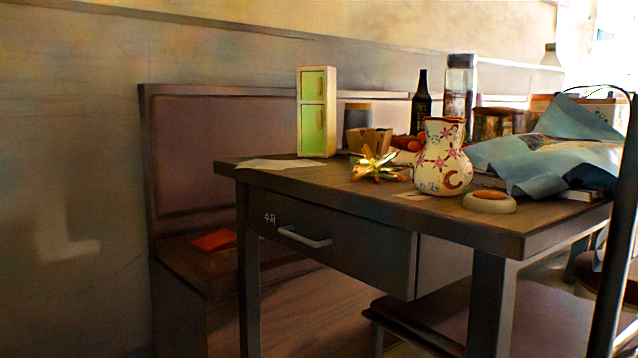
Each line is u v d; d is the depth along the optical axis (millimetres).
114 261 1245
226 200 1350
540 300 846
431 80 2083
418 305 824
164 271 1202
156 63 1241
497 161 639
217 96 1285
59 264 1152
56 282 1154
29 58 1044
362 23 1742
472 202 516
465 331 730
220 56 1365
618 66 4006
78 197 1159
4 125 1031
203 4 1308
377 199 582
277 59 1503
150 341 1350
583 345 687
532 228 444
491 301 500
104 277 1233
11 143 1045
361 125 1097
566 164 575
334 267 674
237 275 1019
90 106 1146
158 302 1276
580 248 2005
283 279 1114
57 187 1124
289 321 1181
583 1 3124
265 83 1486
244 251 964
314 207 698
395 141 1167
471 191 629
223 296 1001
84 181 1163
